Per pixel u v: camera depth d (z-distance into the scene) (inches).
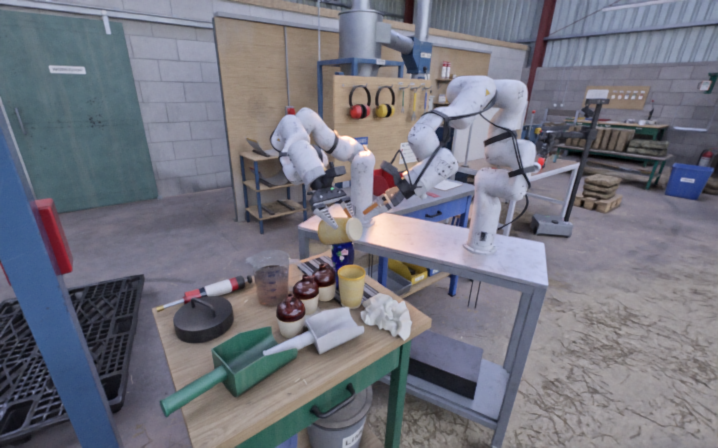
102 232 134.43
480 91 36.28
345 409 43.81
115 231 135.56
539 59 345.56
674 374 70.94
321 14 199.38
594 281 105.64
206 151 184.45
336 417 42.79
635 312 90.87
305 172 35.82
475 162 143.39
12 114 132.96
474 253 48.00
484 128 145.98
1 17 123.46
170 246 123.72
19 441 54.05
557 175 240.30
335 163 78.05
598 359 74.37
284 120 45.99
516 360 45.70
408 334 34.26
